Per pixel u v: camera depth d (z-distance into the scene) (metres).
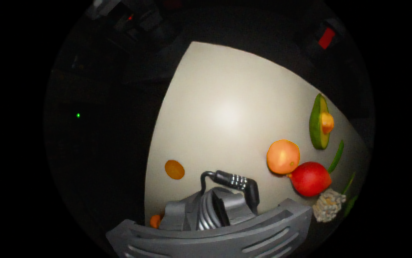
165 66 0.294
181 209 0.057
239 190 0.158
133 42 0.707
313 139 0.107
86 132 1.105
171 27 0.258
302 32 0.193
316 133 0.099
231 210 0.057
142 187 1.094
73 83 0.470
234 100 0.162
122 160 1.170
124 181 1.190
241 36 0.248
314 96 0.129
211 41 0.266
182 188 0.178
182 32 0.287
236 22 0.250
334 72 0.167
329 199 0.077
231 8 0.251
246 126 0.158
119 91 1.190
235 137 0.161
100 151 1.380
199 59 0.173
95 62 0.726
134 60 0.332
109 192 0.853
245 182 0.135
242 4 0.829
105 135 1.291
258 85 0.154
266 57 0.236
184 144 0.176
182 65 0.179
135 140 1.092
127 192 1.163
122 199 0.922
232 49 0.161
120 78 1.203
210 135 0.168
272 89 0.149
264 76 0.151
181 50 0.285
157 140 0.187
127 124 1.126
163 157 0.185
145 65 0.314
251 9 0.234
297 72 0.216
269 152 0.130
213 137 0.167
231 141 0.162
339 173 0.096
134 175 1.118
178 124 0.179
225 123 0.164
